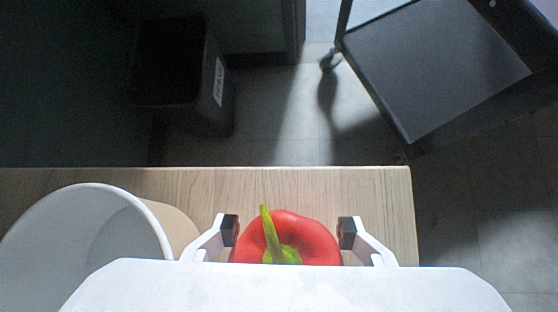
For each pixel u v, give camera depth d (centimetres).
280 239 15.4
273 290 10.1
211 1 73.2
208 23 69.0
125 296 9.8
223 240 15.1
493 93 75.6
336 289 10.1
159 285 10.3
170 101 87.5
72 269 20.3
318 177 21.8
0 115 46.6
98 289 10.0
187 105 63.5
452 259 83.3
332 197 21.3
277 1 73.1
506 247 82.1
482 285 10.0
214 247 14.4
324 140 98.2
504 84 75.9
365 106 99.5
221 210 22.1
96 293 9.8
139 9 76.0
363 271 10.9
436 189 89.2
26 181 25.2
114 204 20.9
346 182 21.5
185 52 87.0
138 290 10.1
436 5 85.2
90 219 20.5
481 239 83.6
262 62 105.8
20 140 50.2
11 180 25.4
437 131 58.1
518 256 81.0
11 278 16.2
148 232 21.5
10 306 15.8
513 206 84.8
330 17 111.2
